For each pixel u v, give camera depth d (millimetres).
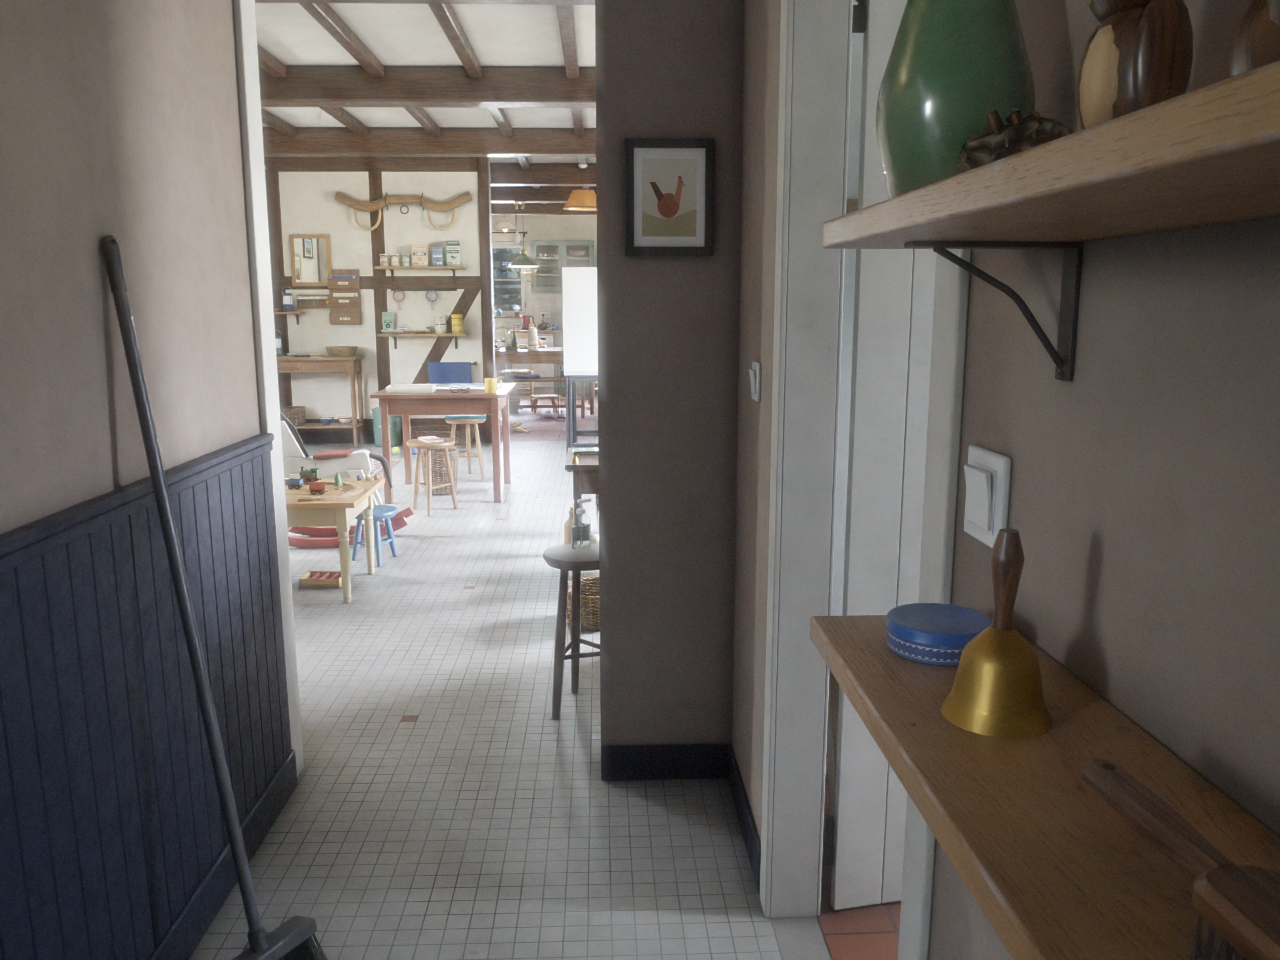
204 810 2054
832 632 825
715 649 2644
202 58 2124
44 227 1511
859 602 1977
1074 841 502
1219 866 415
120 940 1685
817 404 1888
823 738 2015
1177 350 598
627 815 2506
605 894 2169
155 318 1895
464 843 2374
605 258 2446
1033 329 733
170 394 1961
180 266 2011
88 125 1644
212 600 2111
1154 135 323
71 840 1533
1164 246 610
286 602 2624
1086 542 713
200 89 2113
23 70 1454
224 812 1778
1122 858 486
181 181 2016
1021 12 813
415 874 2244
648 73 2371
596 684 3371
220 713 2149
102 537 1643
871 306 1871
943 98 675
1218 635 559
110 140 1719
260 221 2440
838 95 1786
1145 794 476
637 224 2419
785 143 1798
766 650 2039
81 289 1621
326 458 5230
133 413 1803
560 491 6823
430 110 7004
